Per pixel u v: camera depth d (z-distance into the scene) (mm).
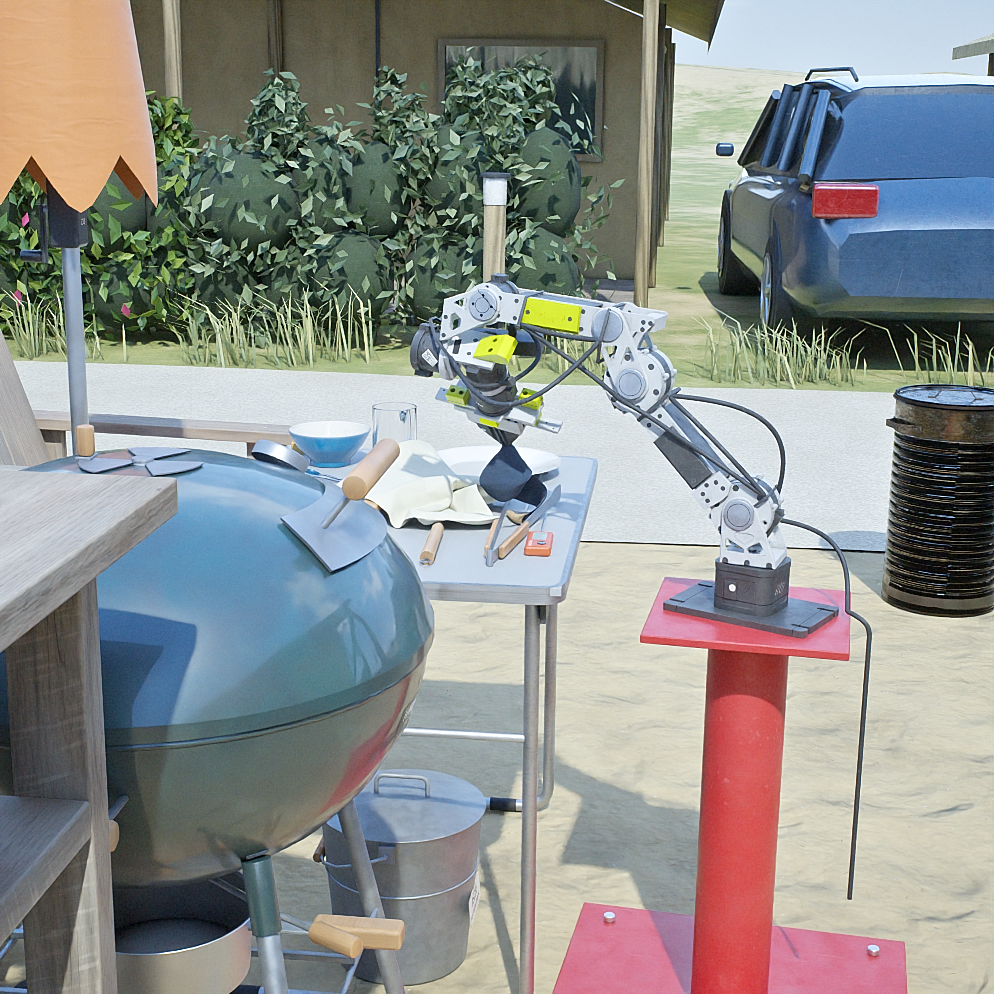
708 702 2164
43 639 1117
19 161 2611
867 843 2852
